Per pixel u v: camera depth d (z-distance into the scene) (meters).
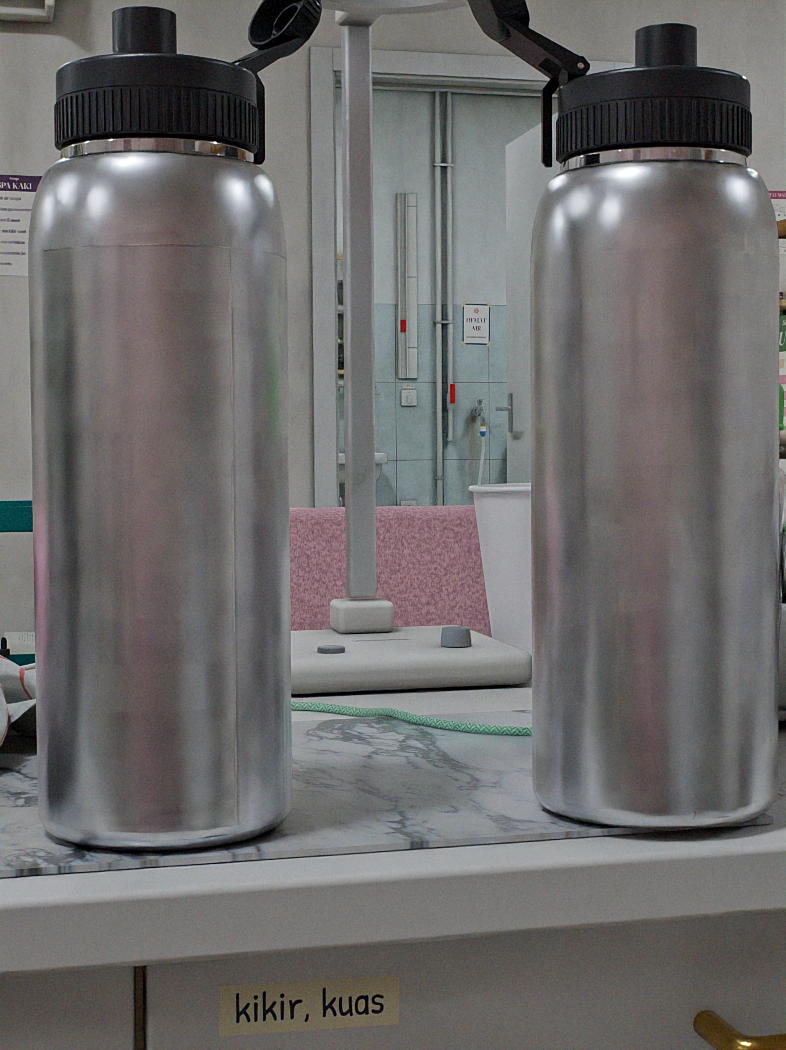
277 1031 0.556
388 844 0.572
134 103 0.554
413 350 8.459
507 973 0.576
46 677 0.572
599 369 0.580
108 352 0.549
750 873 0.577
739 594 0.584
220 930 0.532
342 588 1.549
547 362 0.599
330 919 0.541
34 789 0.666
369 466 1.040
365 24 1.035
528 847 0.578
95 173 0.552
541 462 0.605
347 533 1.044
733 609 0.583
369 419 1.039
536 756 0.617
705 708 0.580
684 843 0.582
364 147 1.030
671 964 0.591
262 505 0.571
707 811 0.582
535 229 0.609
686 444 0.574
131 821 0.555
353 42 1.026
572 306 0.586
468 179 8.502
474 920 0.553
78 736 0.560
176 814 0.556
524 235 6.139
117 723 0.554
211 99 0.562
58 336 0.558
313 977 0.559
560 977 0.581
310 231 5.129
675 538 0.576
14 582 4.956
